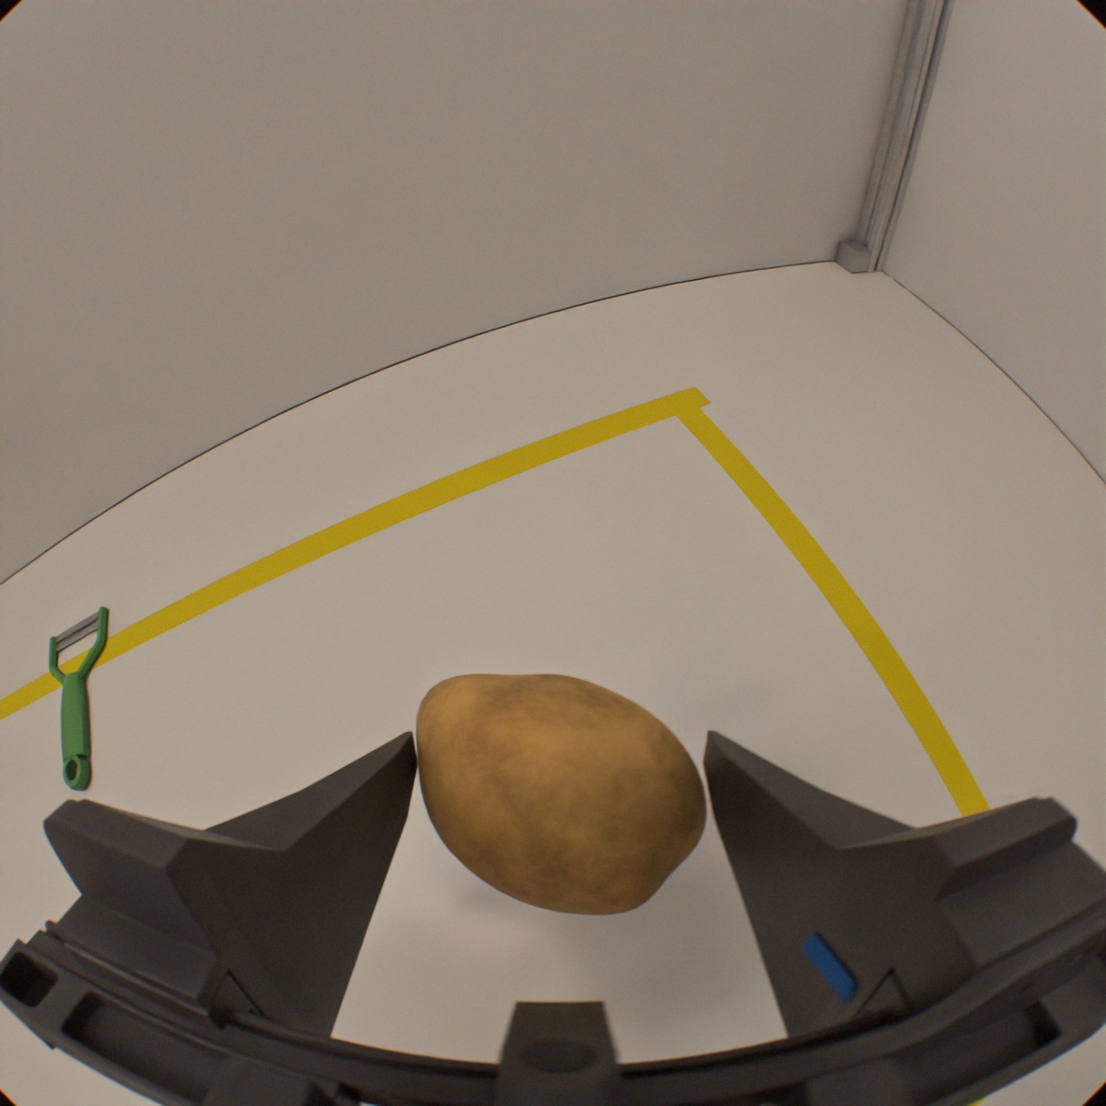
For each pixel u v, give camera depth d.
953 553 0.250
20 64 0.082
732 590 0.250
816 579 0.249
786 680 0.223
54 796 0.194
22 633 0.257
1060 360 0.278
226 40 0.131
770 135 0.297
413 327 0.343
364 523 0.285
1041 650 0.210
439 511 0.285
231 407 0.318
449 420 0.323
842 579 0.248
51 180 0.133
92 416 0.254
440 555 0.270
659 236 0.357
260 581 0.269
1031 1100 0.081
